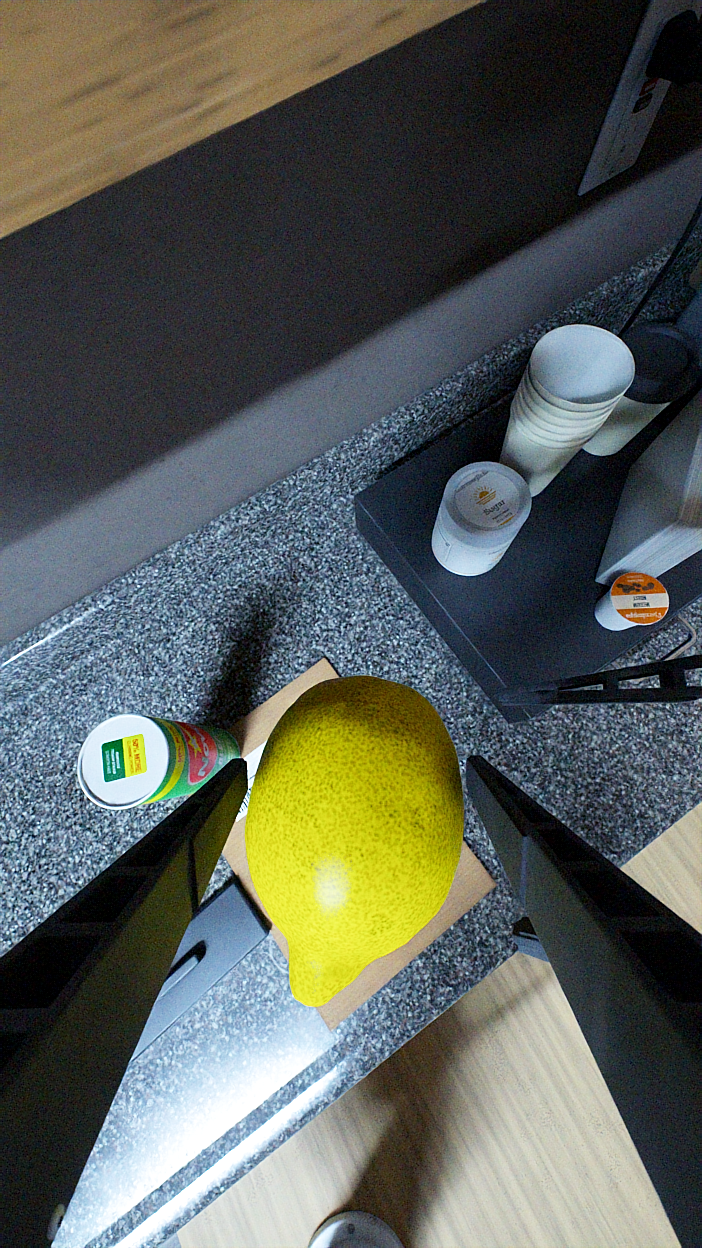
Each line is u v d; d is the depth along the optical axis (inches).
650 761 18.34
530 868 3.69
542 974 21.39
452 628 17.92
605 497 18.47
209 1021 16.56
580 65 12.53
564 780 18.29
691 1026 2.03
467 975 16.54
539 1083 20.27
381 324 15.93
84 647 20.03
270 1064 16.12
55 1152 2.08
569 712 19.02
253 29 2.42
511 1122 19.93
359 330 15.57
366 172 11.53
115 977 2.61
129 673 20.38
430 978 16.59
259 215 10.90
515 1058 20.55
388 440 20.66
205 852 4.06
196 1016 16.62
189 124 2.58
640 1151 2.30
